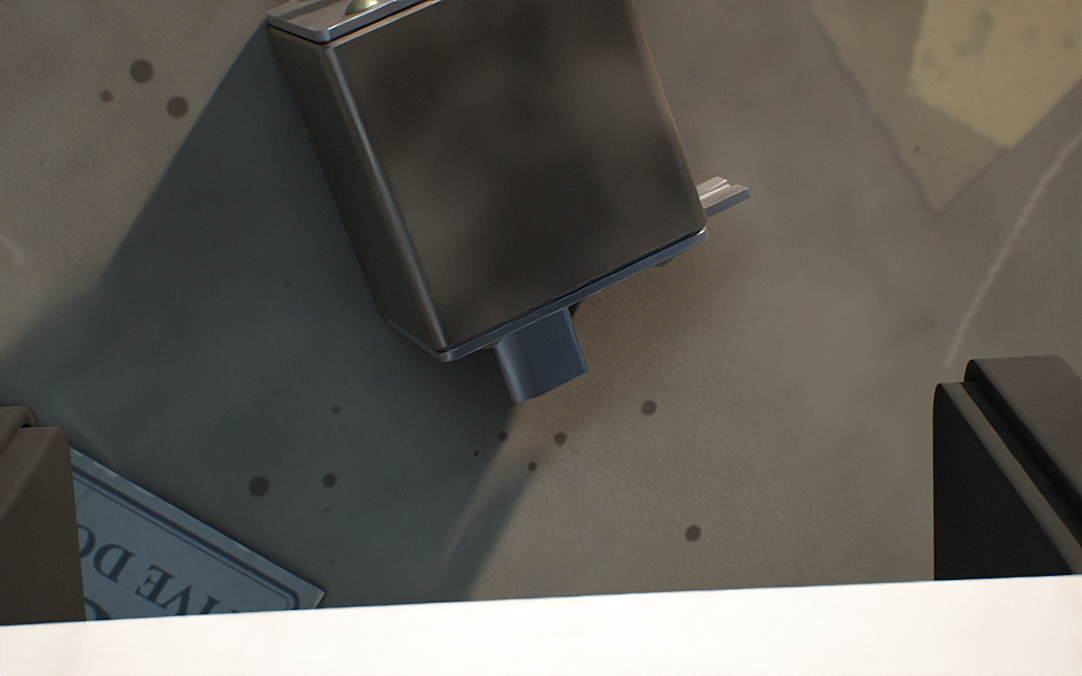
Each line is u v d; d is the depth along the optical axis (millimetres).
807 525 391
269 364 353
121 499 348
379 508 364
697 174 371
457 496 368
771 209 377
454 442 366
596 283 337
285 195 349
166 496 352
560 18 326
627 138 333
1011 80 387
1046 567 112
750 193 375
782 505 389
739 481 385
